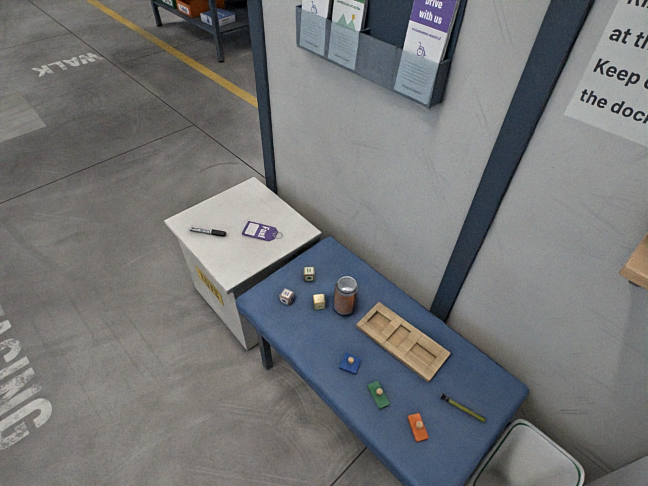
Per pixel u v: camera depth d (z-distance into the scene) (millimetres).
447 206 1069
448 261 1172
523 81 757
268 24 1226
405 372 1098
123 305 1741
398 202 1202
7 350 1590
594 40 657
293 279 1303
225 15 3325
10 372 1530
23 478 1295
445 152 985
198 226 1455
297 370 1124
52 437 1379
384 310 1214
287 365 1573
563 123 755
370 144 1164
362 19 936
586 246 843
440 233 1138
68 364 1556
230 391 1499
